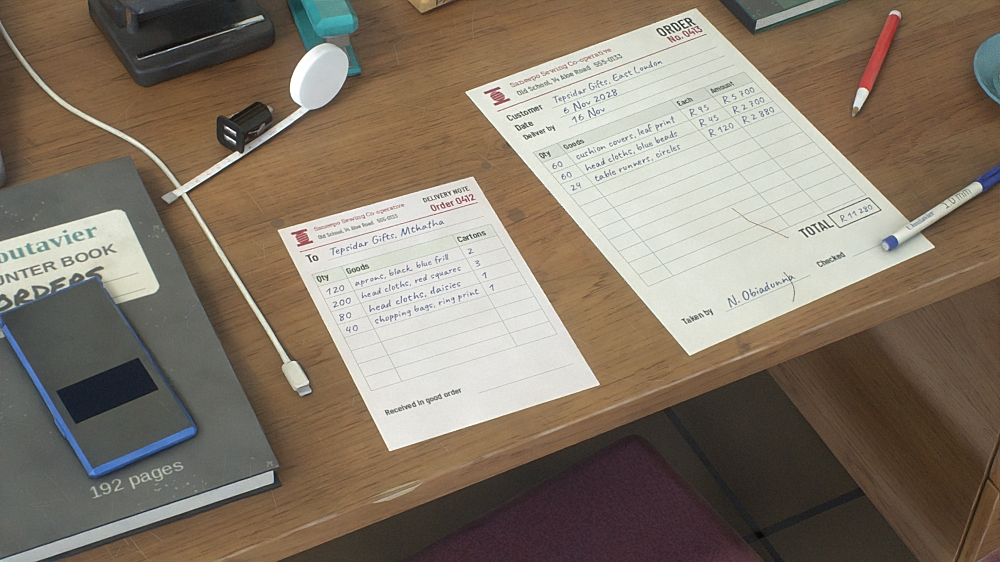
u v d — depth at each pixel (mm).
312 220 1423
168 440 1250
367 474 1273
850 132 1511
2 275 1348
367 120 1496
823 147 1498
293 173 1455
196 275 1383
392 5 1588
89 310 1318
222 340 1344
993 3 1623
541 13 1589
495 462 1297
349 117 1498
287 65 1534
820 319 1381
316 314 1363
